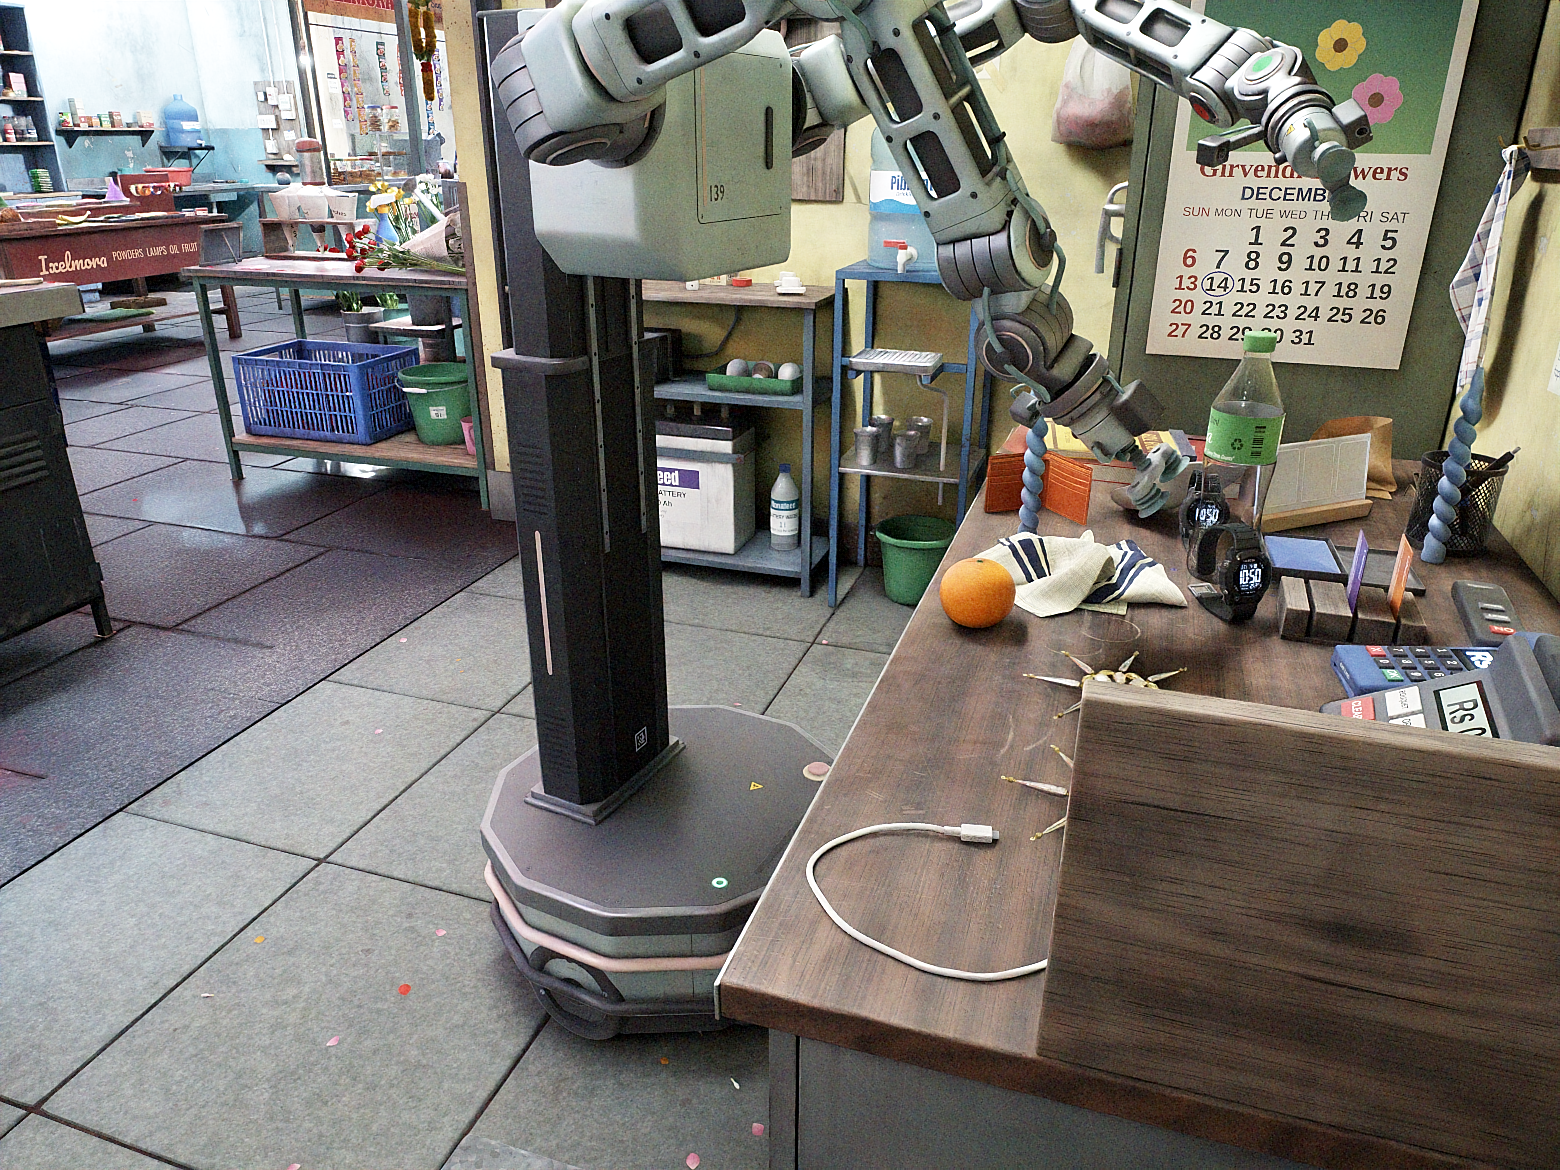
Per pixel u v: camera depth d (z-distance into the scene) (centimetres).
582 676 148.0
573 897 139.8
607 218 113.5
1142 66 123.9
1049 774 75.3
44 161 794.0
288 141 917.9
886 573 290.9
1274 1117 48.9
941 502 275.5
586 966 143.6
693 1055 147.9
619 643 152.7
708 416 300.4
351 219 383.1
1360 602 95.4
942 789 73.5
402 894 179.1
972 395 256.1
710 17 84.3
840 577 309.1
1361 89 137.8
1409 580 107.9
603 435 140.2
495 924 158.0
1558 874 40.8
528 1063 146.5
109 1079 143.2
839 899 62.8
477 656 261.2
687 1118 138.3
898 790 73.4
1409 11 133.2
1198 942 46.9
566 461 136.0
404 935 169.9
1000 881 64.4
